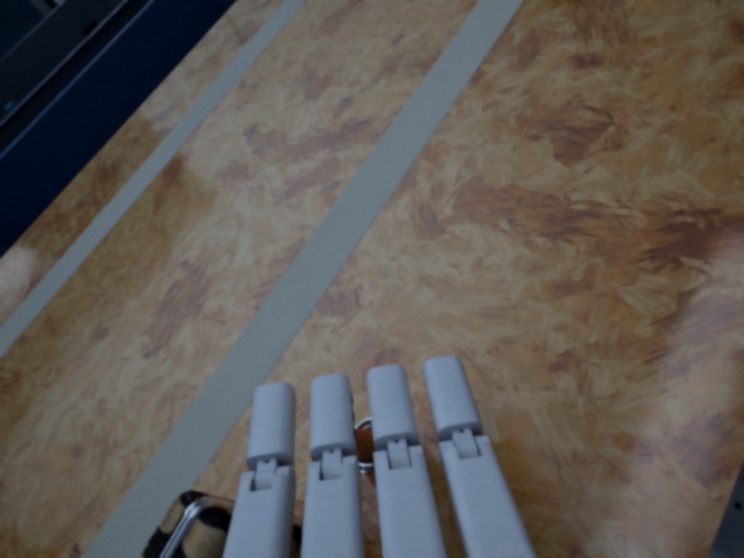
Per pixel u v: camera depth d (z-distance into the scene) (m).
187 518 0.138
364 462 0.190
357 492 0.132
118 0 1.758
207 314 0.319
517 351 0.216
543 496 0.183
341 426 0.150
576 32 0.310
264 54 0.491
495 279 0.240
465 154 0.295
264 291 0.307
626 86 0.269
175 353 0.312
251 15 0.561
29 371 0.373
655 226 0.219
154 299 0.353
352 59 0.412
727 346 0.183
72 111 1.132
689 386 0.181
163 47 1.237
